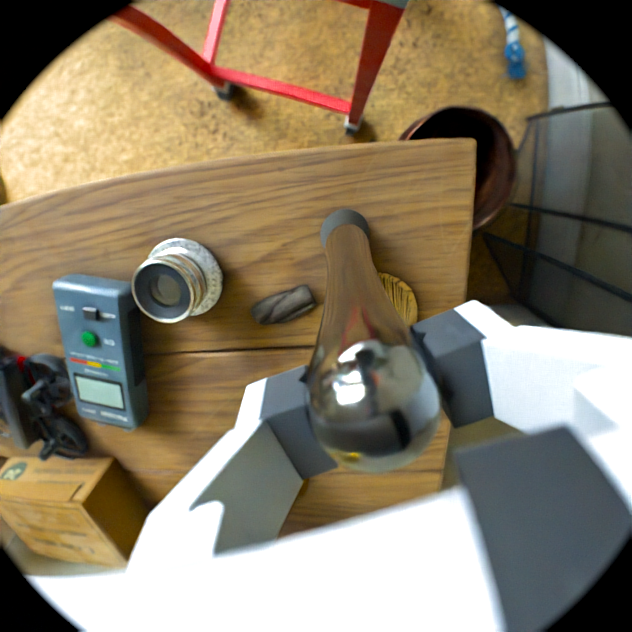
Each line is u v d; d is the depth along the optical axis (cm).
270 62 81.0
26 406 30.0
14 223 23.7
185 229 23.4
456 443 56.3
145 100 86.2
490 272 101.6
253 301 25.4
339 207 22.1
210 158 92.7
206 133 89.7
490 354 5.3
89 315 23.3
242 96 85.1
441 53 77.1
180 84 84.2
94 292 23.1
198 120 88.3
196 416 30.9
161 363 28.5
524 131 83.5
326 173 21.2
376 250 23.2
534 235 95.5
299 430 6.1
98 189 22.4
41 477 32.4
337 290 8.6
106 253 24.5
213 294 24.0
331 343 5.5
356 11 74.1
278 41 78.6
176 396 30.0
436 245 22.7
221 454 5.4
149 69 82.5
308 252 23.5
